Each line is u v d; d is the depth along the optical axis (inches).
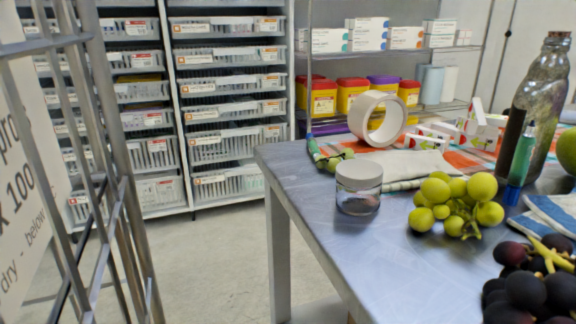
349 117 22.97
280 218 24.50
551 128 16.14
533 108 15.20
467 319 9.91
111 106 16.88
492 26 110.20
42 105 13.26
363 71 100.63
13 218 9.41
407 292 10.92
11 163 9.85
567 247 10.47
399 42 80.96
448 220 13.47
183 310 55.96
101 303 57.59
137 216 19.54
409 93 88.30
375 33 77.95
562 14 93.06
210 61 67.66
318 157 19.51
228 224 79.26
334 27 92.52
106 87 16.48
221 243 72.57
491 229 14.07
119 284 13.57
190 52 81.50
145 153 78.89
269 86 73.55
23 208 10.13
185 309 56.15
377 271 11.84
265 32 75.49
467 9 104.56
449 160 20.78
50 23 70.37
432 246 13.08
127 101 66.04
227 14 81.05
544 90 14.96
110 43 75.29
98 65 15.97
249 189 86.25
